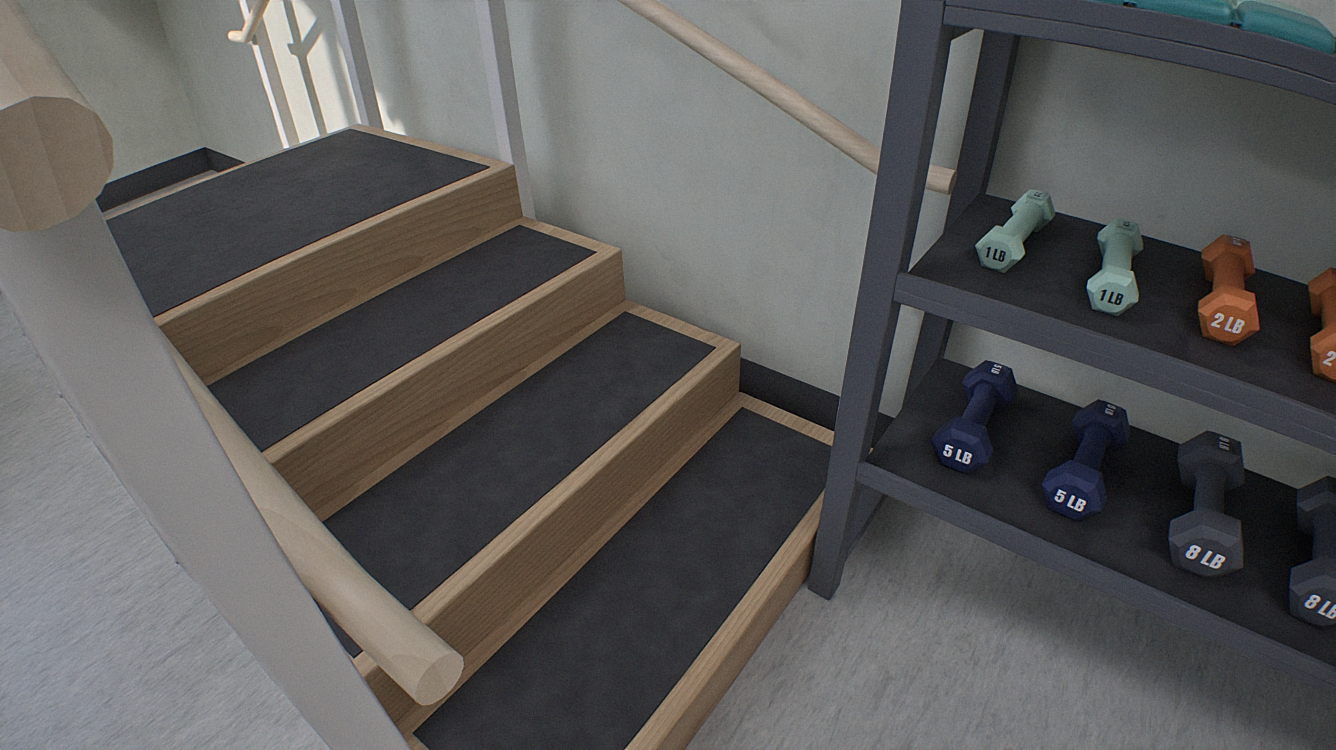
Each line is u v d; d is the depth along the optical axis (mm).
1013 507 819
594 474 987
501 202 1385
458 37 1449
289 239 1129
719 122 1160
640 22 1152
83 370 220
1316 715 828
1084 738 860
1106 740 854
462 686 843
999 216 841
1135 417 966
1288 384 559
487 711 817
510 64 1290
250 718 914
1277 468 861
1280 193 714
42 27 2090
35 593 1071
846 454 876
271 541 311
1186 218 797
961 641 994
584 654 878
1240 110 701
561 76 1326
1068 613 1019
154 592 1086
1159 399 930
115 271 219
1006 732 877
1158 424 948
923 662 970
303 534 382
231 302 1008
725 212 1251
